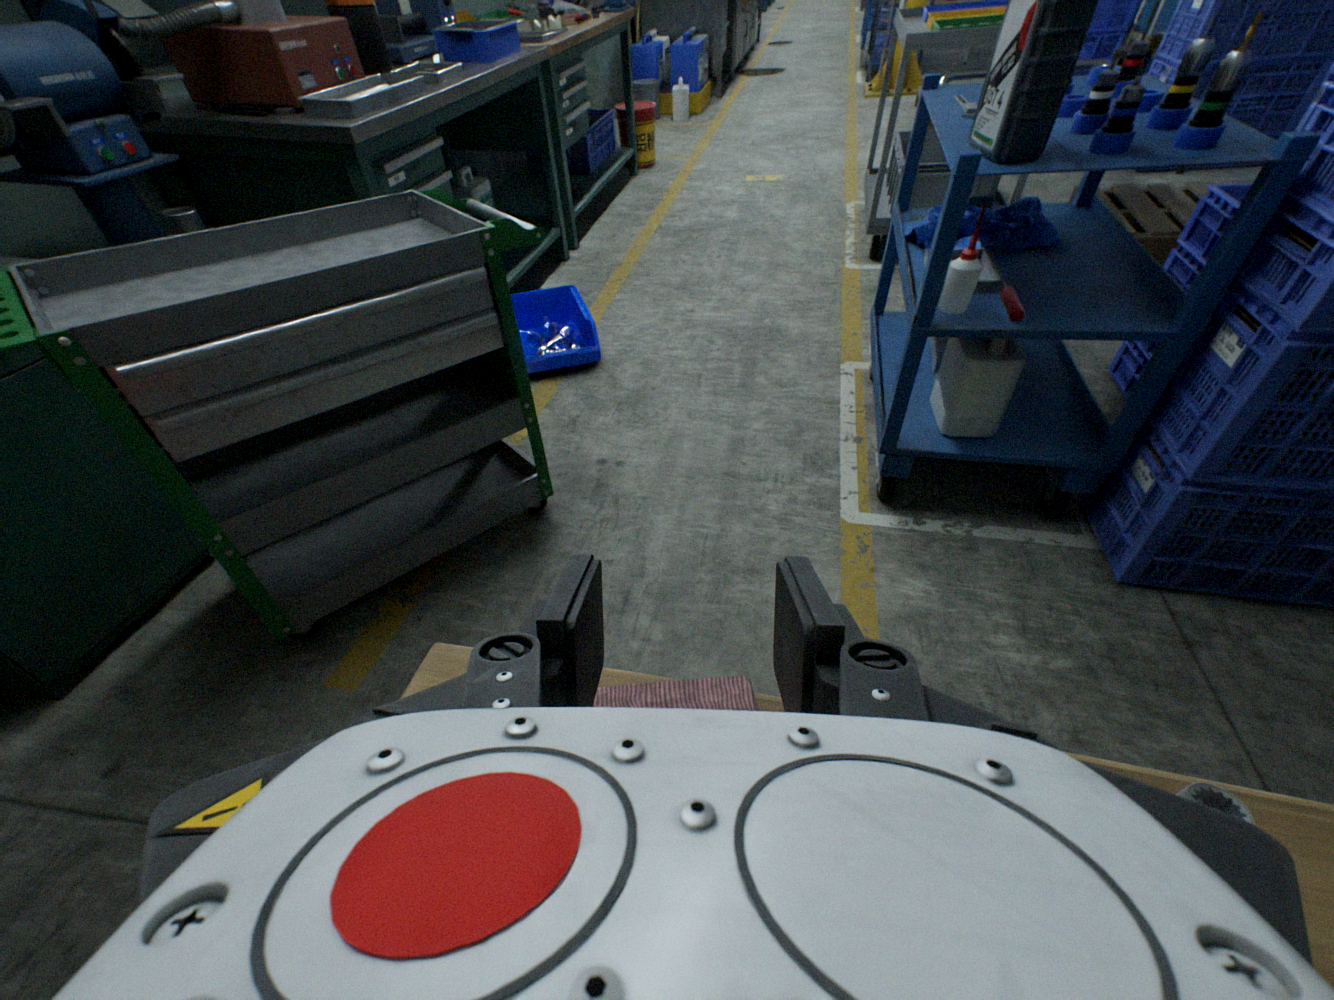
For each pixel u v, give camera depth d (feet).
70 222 5.708
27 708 4.549
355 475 4.297
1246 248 3.836
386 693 4.443
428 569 5.326
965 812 0.207
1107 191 10.442
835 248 10.484
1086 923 0.171
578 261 10.644
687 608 4.871
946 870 0.182
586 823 0.196
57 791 4.093
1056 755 0.246
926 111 5.743
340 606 4.734
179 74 5.145
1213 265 3.939
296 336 3.680
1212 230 5.781
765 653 4.532
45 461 4.284
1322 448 3.948
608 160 13.370
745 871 0.176
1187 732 4.040
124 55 5.045
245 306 3.451
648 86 17.908
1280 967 0.169
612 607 4.913
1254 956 0.174
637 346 8.264
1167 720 4.098
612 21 11.565
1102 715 4.127
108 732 4.369
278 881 0.185
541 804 0.204
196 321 3.351
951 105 5.149
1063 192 11.666
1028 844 0.196
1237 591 4.764
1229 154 3.686
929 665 4.419
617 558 5.317
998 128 3.837
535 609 0.461
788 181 13.436
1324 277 3.444
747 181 13.618
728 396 7.221
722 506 5.767
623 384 7.537
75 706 4.535
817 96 19.613
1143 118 4.388
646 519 5.677
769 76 22.630
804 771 0.223
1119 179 11.933
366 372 4.027
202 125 5.739
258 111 5.731
